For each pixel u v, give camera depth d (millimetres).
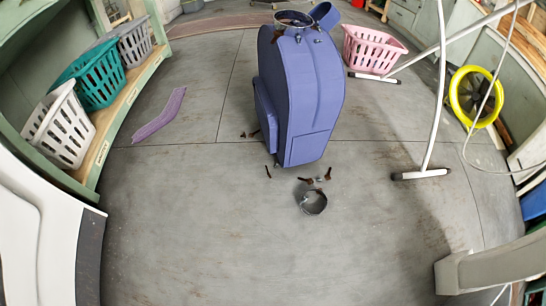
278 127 446
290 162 515
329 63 312
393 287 372
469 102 624
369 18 1795
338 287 395
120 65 642
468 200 491
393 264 412
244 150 632
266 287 402
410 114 756
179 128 691
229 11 1695
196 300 369
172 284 386
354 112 740
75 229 286
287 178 577
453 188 531
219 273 419
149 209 507
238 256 448
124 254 412
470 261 240
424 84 942
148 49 864
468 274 227
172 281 392
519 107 457
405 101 810
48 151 288
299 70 305
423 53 500
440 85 412
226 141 654
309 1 1843
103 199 508
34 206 142
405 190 543
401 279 381
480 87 526
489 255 179
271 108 442
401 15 1380
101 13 652
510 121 599
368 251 444
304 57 303
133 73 784
